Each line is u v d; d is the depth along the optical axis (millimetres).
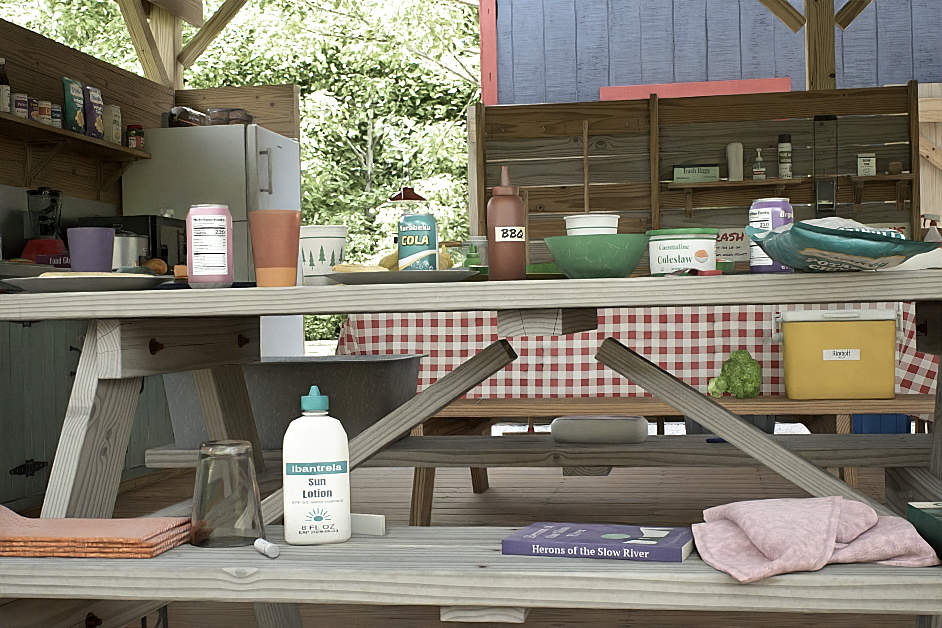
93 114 6020
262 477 2536
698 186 6733
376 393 2637
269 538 1596
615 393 4224
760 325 4155
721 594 1320
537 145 7052
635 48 8284
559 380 4245
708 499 4916
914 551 1336
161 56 7461
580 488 5303
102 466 1935
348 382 2637
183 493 5415
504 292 1762
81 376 1934
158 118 7224
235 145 6550
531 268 2286
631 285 1732
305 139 41038
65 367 4871
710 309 4180
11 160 5694
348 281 1886
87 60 6398
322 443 1542
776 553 1327
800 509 1424
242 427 2524
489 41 8432
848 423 3733
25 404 4578
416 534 1601
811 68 6817
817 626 2920
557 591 1350
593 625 2975
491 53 8430
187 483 5746
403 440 2824
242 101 7380
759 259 1998
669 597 1329
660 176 6936
